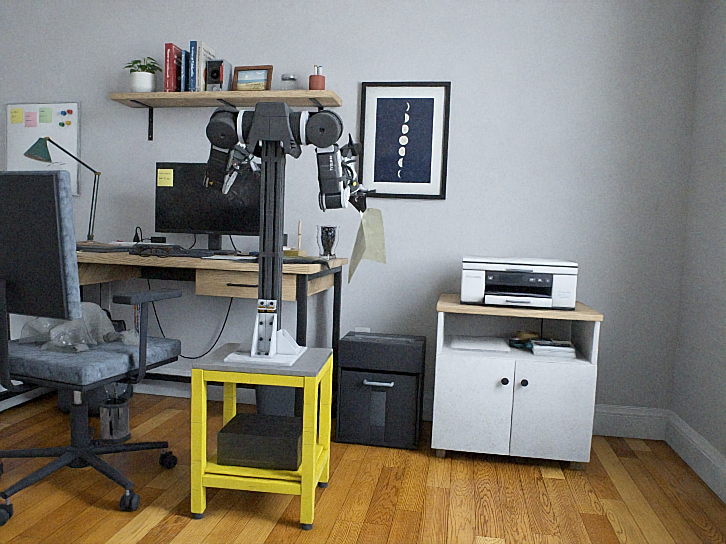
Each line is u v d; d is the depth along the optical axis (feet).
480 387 7.062
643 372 8.237
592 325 6.941
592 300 8.288
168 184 8.589
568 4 8.037
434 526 5.615
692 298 7.638
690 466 7.229
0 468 6.124
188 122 9.145
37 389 8.903
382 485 6.498
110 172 9.446
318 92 8.088
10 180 4.922
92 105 9.415
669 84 7.887
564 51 8.096
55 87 9.510
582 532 5.567
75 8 9.343
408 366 7.460
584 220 8.224
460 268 8.580
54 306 5.005
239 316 9.240
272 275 5.797
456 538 5.402
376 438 7.634
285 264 6.702
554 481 6.742
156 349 6.076
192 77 8.499
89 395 8.141
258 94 8.240
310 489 5.410
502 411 7.037
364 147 8.659
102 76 9.346
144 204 9.381
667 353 8.160
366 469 6.921
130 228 9.457
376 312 8.850
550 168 8.252
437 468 7.024
